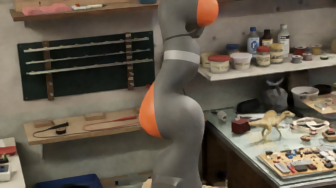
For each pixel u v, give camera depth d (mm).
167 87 2369
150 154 3406
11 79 3090
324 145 2918
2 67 3062
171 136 2353
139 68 3240
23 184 2645
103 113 3254
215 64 3123
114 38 3159
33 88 3125
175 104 2328
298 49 3364
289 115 2989
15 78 3094
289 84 3439
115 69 3207
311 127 3041
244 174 2926
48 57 3087
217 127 3192
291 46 3439
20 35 3040
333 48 3370
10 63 3066
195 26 2463
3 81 3083
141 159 3400
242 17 3314
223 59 3112
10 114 3139
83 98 3214
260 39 3378
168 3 2406
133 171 3409
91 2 2989
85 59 3151
